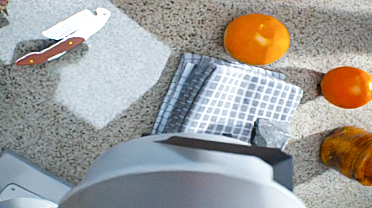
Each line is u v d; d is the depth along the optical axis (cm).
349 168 53.5
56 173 47.2
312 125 57.8
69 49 41.7
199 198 7.9
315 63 54.4
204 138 13.7
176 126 43.7
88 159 48.0
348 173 54.1
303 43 52.7
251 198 8.3
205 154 12.4
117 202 7.9
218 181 8.7
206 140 12.6
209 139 13.7
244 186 8.7
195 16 46.5
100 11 41.6
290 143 57.5
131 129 48.6
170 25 45.9
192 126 42.8
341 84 49.6
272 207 8.3
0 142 43.6
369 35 56.3
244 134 46.1
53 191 46.1
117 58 45.2
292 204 9.1
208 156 12.3
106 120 47.2
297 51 52.8
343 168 54.3
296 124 56.7
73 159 47.4
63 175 47.6
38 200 44.9
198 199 7.8
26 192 44.4
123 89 46.7
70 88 44.5
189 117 42.5
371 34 56.4
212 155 12.4
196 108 42.3
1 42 40.1
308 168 60.5
